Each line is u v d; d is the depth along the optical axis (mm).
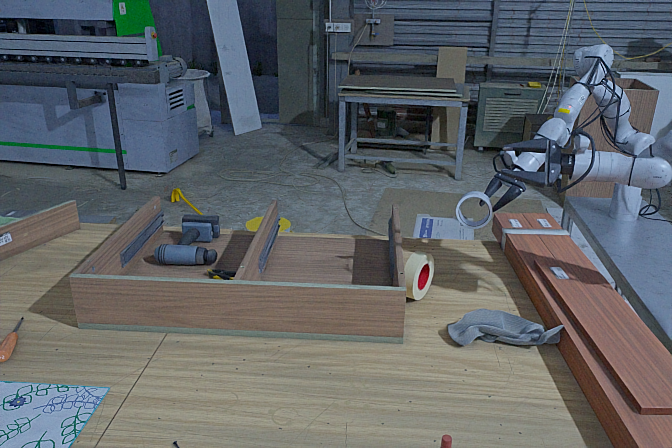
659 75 4599
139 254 1829
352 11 6200
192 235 1894
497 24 6033
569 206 2377
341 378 1312
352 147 5713
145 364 1355
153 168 4916
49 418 1185
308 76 6590
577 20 5884
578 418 1198
